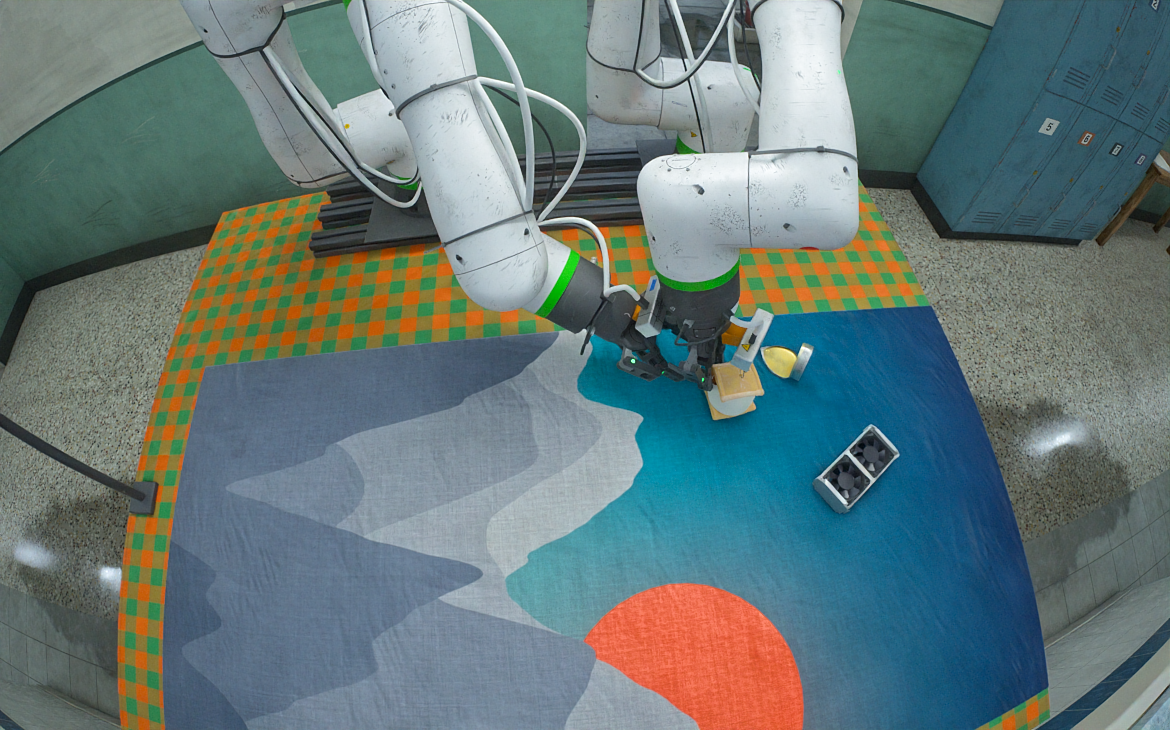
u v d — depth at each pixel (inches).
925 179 82.06
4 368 68.06
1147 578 46.78
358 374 32.05
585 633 24.40
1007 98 56.48
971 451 28.90
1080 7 34.89
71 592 48.20
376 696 22.35
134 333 71.60
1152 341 70.81
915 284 36.06
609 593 25.46
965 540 25.94
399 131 29.86
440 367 32.30
